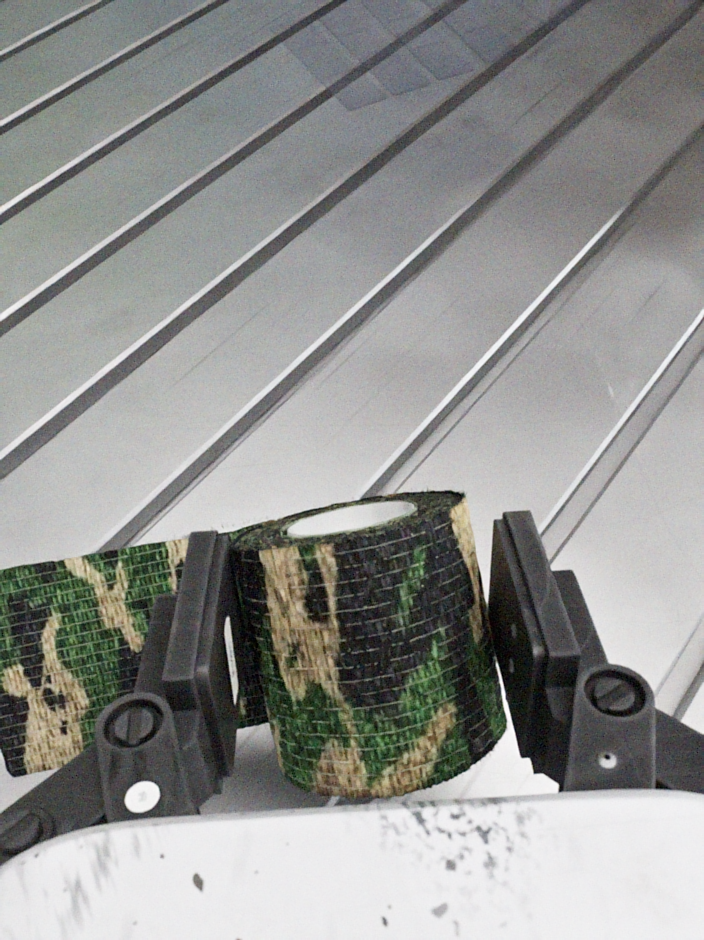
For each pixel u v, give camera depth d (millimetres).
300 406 317
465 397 333
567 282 367
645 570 275
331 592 149
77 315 346
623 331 336
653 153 403
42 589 193
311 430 310
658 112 423
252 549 156
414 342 334
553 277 355
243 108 430
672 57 453
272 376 326
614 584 272
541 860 89
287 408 316
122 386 324
